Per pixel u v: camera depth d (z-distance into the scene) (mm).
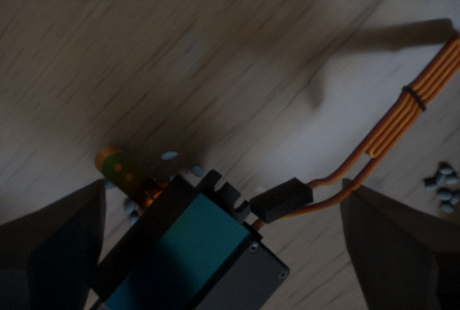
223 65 268
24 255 206
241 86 275
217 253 258
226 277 254
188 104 277
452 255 208
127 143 284
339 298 353
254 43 264
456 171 312
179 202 276
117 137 282
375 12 262
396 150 302
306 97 281
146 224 279
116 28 255
